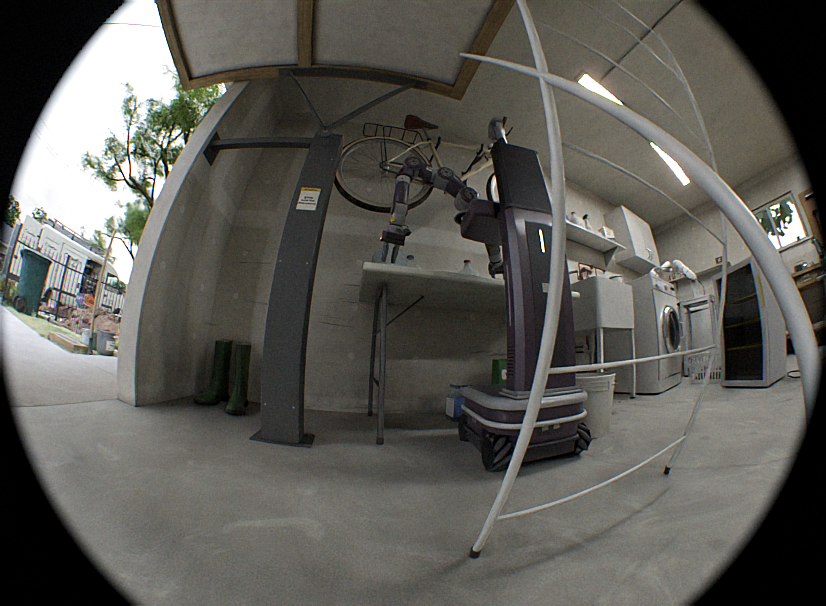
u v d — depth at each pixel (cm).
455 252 180.9
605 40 72.7
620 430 76.2
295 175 163.5
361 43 91.8
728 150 83.5
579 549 21.4
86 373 51.2
